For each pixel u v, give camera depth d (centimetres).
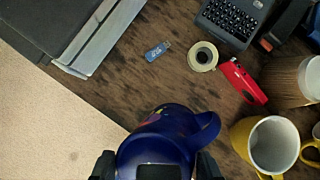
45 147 111.1
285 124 35.3
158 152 22.4
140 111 42.5
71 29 23.3
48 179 110.6
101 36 31.9
